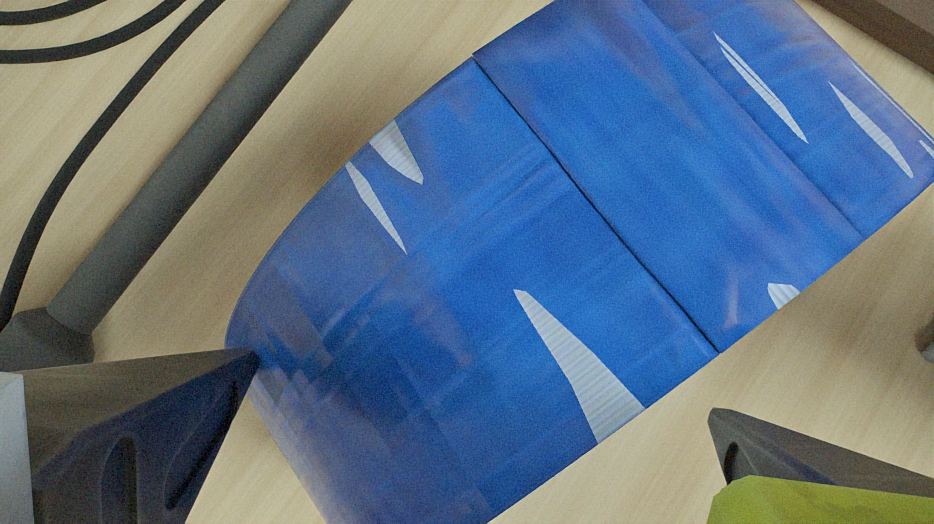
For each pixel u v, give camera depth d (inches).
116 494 2.87
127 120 9.91
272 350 4.41
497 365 3.55
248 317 4.50
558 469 3.43
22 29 10.40
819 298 8.72
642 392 3.33
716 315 3.33
